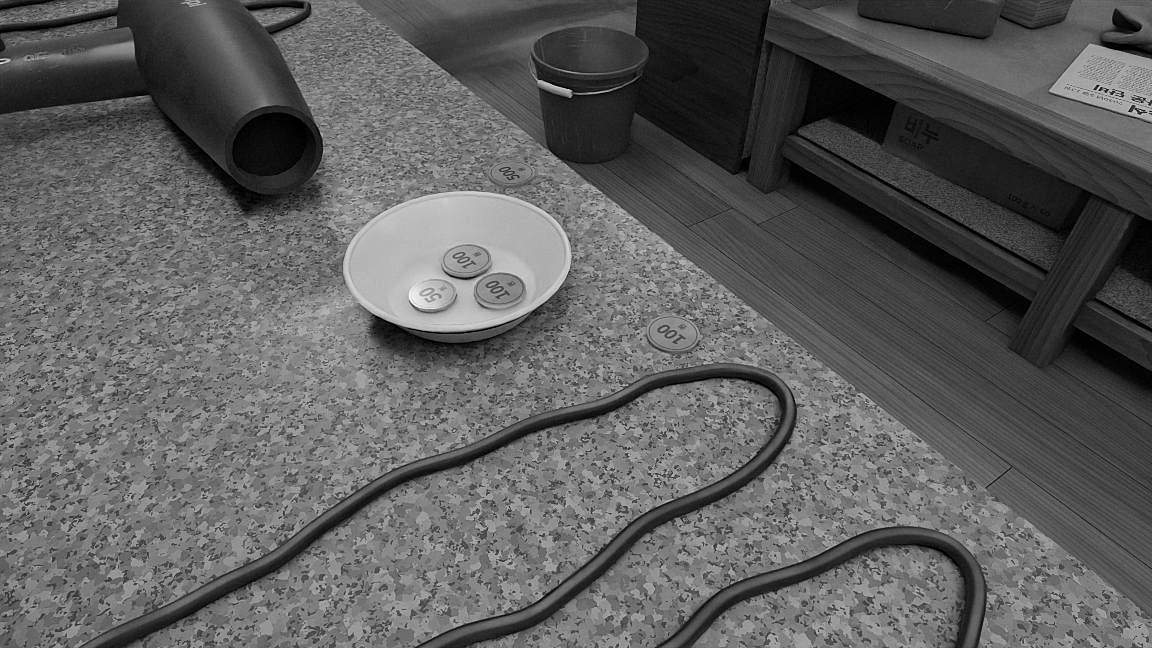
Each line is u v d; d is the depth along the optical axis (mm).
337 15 613
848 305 1529
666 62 1931
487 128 480
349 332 340
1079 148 1190
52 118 479
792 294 1551
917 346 1445
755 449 296
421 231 373
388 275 357
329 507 273
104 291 357
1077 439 1284
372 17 611
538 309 354
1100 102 1278
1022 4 1511
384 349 333
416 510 273
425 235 374
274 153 394
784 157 1778
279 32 585
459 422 303
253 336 337
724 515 274
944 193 1543
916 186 1561
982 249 1434
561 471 286
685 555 261
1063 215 1423
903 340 1456
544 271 355
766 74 1739
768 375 318
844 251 1662
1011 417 1318
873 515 275
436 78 531
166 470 283
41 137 461
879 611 248
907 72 1382
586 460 290
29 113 483
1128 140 1191
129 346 331
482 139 470
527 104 2143
